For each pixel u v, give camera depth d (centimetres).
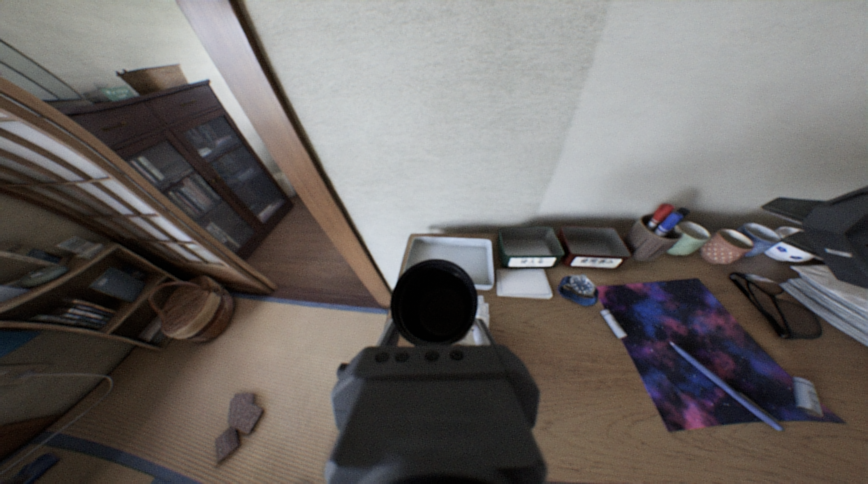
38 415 81.6
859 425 22.6
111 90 85.5
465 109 37.7
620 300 39.2
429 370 10.1
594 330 36.0
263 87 35.6
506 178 48.1
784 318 29.5
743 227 40.3
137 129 91.7
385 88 36.1
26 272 78.4
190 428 80.0
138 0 106.2
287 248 166.8
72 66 87.7
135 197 68.8
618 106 34.0
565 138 39.6
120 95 88.6
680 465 21.9
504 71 32.5
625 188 46.3
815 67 25.6
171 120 106.7
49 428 82.4
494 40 29.5
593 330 36.0
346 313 120.8
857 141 31.9
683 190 44.6
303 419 83.8
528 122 38.2
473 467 5.6
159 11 115.2
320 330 114.2
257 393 91.6
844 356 27.2
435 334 21.5
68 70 86.8
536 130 39.1
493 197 52.7
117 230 99.8
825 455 21.1
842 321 29.6
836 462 20.8
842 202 14.4
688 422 24.7
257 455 73.9
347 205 60.0
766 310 33.4
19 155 61.1
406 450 6.3
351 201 58.6
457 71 33.2
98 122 78.3
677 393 27.3
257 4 27.3
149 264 104.2
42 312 80.6
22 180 72.8
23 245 75.6
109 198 76.0
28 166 62.4
